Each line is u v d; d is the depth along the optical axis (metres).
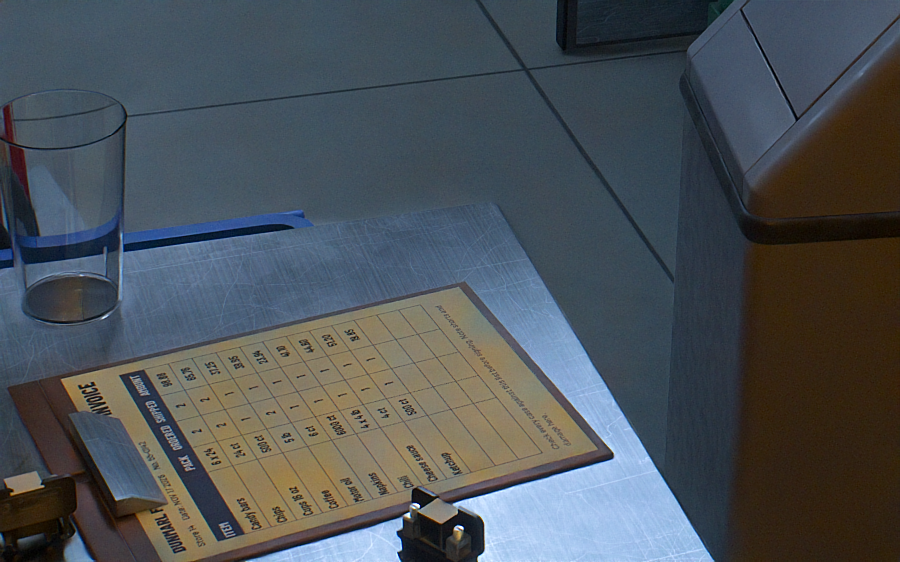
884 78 2.331
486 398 1.559
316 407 1.535
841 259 2.406
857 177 2.369
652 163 3.769
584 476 1.496
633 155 3.788
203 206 3.542
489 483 1.477
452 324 1.636
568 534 1.442
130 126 3.748
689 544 1.442
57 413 1.508
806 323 2.429
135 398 1.528
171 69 3.936
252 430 1.507
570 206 3.626
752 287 2.402
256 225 2.265
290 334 1.609
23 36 4.004
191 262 1.689
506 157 3.750
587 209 3.621
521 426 1.534
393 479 1.472
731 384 2.477
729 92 2.507
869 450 2.518
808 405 2.474
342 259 1.709
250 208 3.547
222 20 4.118
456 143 3.779
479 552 1.384
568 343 1.633
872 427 2.506
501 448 1.510
